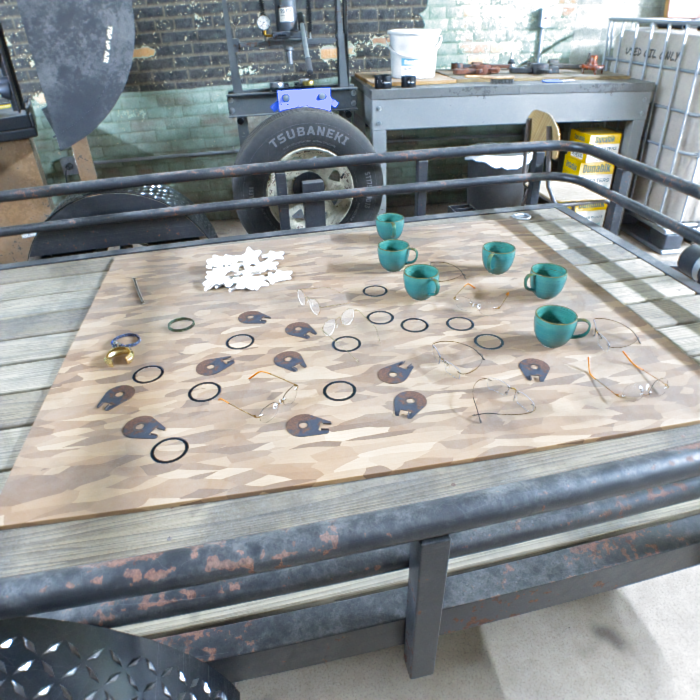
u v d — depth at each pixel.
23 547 0.866
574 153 2.990
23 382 1.272
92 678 0.563
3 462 1.039
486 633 1.180
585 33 3.239
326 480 0.963
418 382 1.202
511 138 3.549
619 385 1.166
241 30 2.999
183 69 3.070
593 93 2.673
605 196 1.956
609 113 2.739
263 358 1.304
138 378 1.250
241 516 0.915
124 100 3.112
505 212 2.194
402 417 1.103
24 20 1.893
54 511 0.916
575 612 1.211
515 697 1.061
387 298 1.546
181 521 0.908
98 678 0.567
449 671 1.113
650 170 1.763
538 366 1.235
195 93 3.148
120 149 3.258
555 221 2.079
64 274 1.808
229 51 2.555
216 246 1.932
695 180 2.716
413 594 0.672
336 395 1.172
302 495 0.951
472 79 2.707
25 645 0.552
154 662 0.629
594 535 0.857
